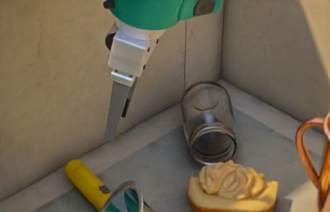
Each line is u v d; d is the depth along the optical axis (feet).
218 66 4.780
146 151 4.286
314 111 4.413
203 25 4.516
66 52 3.865
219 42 4.687
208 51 4.650
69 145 4.156
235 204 3.818
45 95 3.887
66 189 4.048
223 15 4.608
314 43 4.221
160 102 4.536
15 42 3.618
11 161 3.913
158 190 4.045
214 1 3.234
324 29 4.137
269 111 4.586
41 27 3.688
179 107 4.606
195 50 4.560
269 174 4.151
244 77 4.699
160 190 4.045
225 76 4.811
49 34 3.740
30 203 3.964
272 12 4.344
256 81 4.641
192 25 4.448
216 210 3.826
